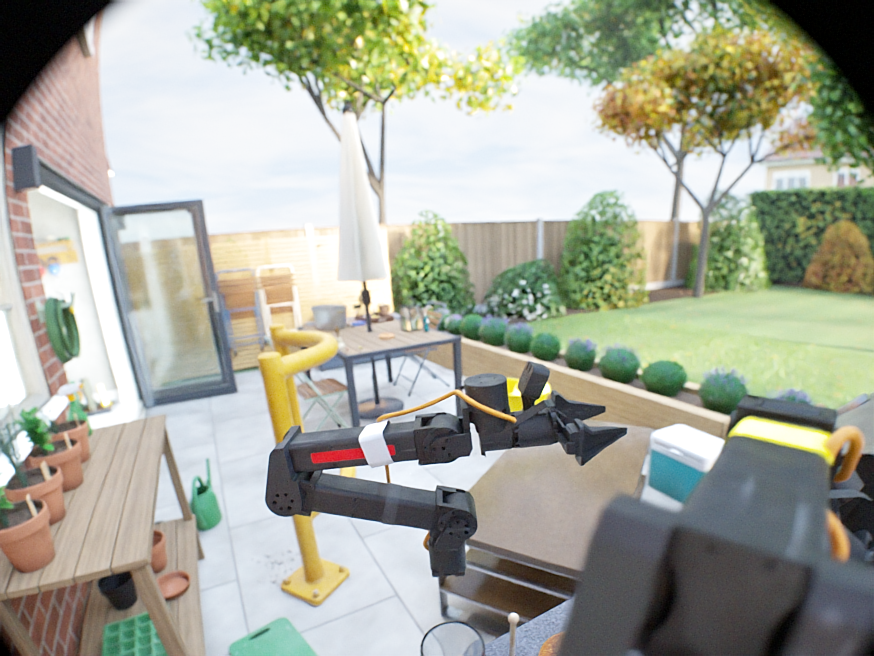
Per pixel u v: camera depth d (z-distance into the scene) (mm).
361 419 3750
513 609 1521
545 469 1914
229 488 2738
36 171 1646
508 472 1906
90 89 3390
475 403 599
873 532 426
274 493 642
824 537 132
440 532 683
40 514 883
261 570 1998
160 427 1728
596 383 3155
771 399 297
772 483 171
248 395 4558
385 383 4703
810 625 98
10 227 1543
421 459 644
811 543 126
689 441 2297
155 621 1004
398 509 670
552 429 625
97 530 1047
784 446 216
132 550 972
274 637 1590
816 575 104
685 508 154
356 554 2090
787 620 149
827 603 98
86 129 3206
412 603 1777
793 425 253
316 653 1521
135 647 1233
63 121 2459
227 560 2069
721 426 2381
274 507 649
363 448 636
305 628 1665
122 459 1451
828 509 155
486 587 1633
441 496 692
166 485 2795
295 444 639
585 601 137
